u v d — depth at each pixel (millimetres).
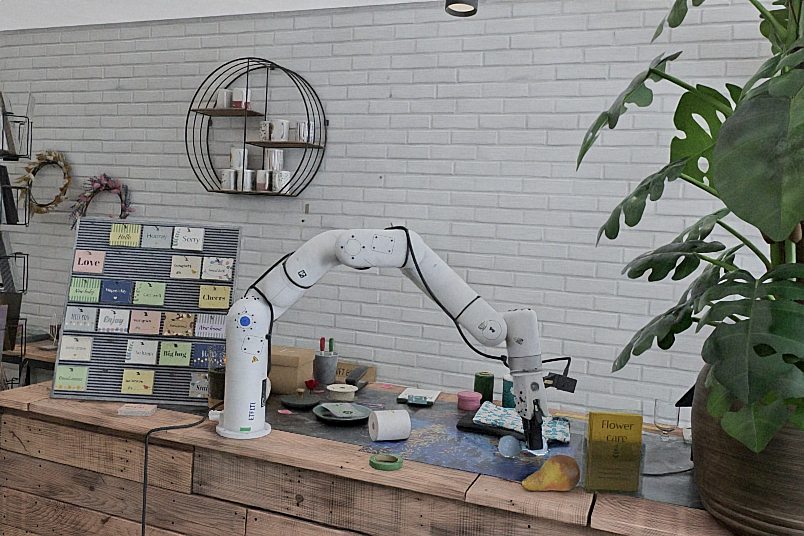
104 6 3265
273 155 3064
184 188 3412
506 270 2832
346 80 3070
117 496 1701
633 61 2627
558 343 2761
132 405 1750
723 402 1063
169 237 1905
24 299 3835
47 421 1792
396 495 1426
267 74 3201
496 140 2831
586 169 2701
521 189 2799
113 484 1705
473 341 2889
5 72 3836
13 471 1830
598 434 1382
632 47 2625
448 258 2919
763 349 1046
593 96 2686
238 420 1587
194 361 1840
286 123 3052
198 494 1680
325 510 1489
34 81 3761
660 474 1493
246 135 3272
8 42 3819
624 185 2651
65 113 3683
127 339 1855
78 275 1886
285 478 1524
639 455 1383
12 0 3256
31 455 1802
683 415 2597
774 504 1117
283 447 1534
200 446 1571
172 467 1633
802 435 1087
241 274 3303
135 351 1835
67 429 1753
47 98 3725
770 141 969
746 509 1147
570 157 2722
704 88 1340
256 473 1551
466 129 2877
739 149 1007
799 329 1013
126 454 1684
